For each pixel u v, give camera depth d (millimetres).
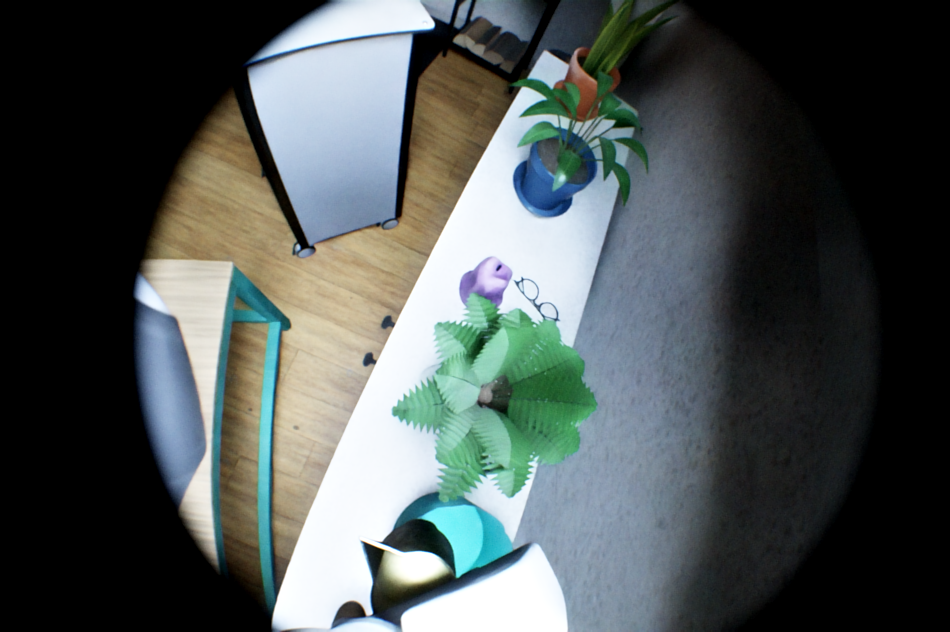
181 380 64
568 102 584
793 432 274
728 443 332
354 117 751
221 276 661
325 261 1264
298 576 471
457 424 388
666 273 567
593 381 637
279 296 1178
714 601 263
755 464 295
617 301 685
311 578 477
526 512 651
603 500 469
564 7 1522
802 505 238
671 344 482
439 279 663
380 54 622
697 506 331
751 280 391
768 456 286
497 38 1685
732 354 375
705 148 605
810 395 272
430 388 408
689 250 533
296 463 1088
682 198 615
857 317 223
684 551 319
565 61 1627
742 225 440
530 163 677
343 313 1250
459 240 697
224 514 963
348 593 491
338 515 515
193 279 637
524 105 847
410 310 630
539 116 856
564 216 810
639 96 1153
